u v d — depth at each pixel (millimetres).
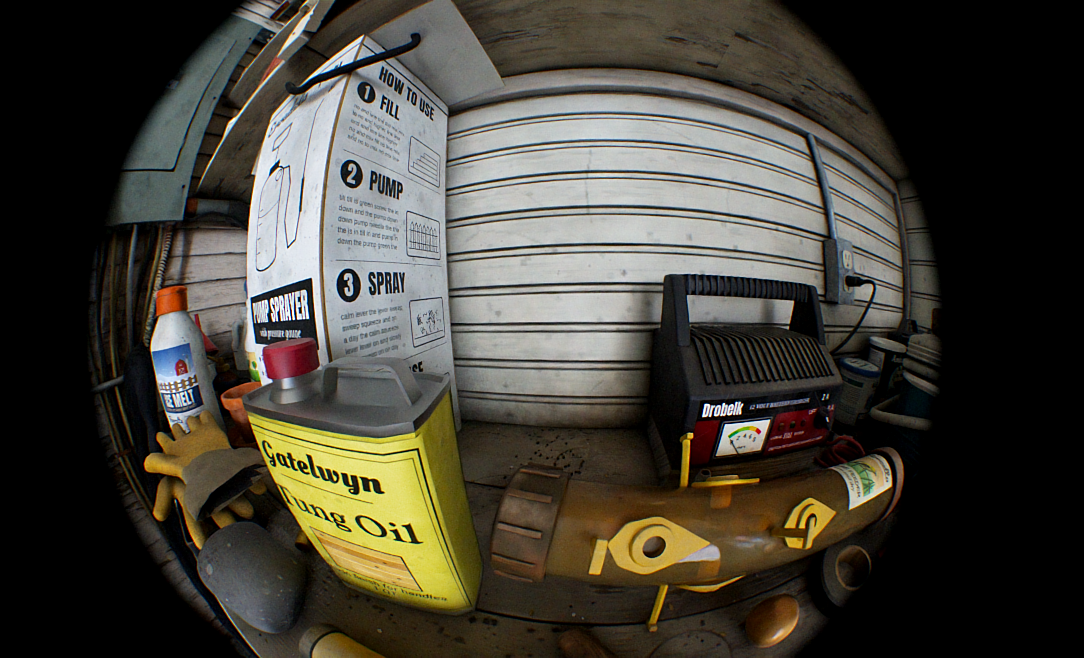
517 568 104
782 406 153
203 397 207
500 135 322
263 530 94
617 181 298
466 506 134
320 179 147
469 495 239
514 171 329
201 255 327
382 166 206
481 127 328
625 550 93
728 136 232
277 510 159
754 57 99
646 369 335
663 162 275
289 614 50
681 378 202
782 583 55
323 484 84
